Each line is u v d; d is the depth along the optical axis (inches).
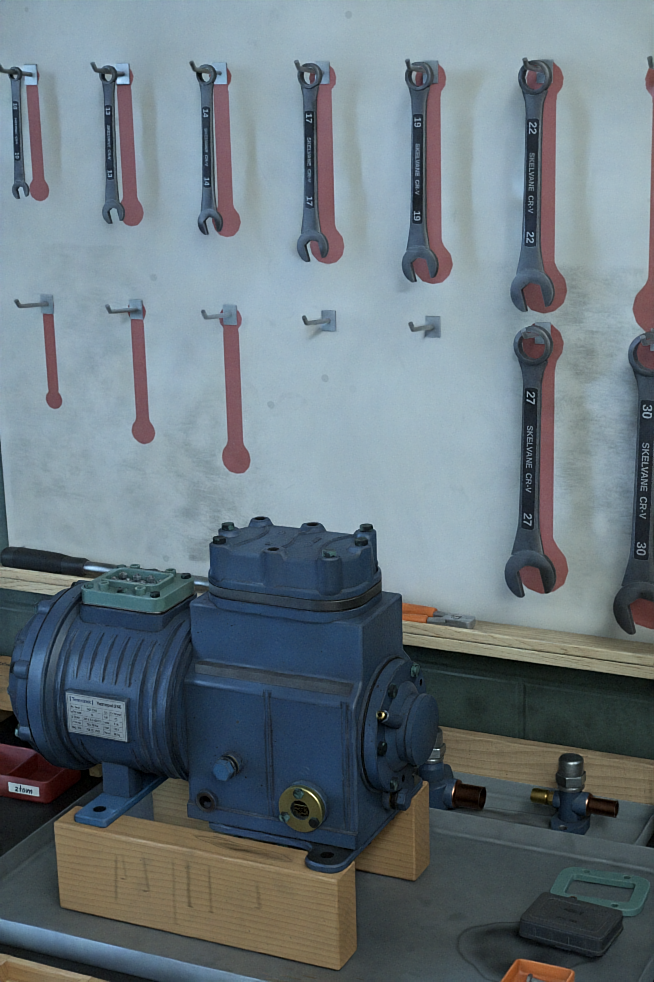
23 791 82.38
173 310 83.08
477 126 74.34
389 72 75.38
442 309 77.20
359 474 81.12
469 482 78.84
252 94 78.40
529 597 79.06
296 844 68.56
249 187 79.68
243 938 68.69
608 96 71.63
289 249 79.63
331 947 66.98
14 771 83.60
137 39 80.14
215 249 81.26
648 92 70.90
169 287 82.84
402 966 67.47
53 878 74.97
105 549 88.43
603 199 72.84
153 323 83.74
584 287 74.18
